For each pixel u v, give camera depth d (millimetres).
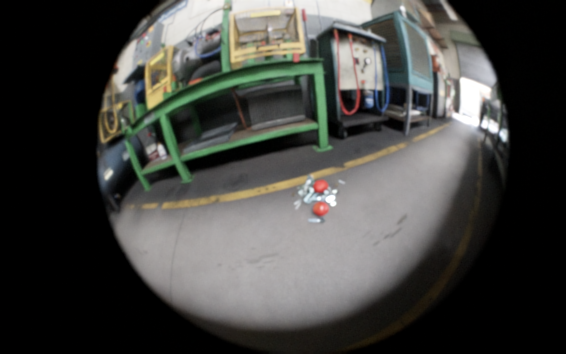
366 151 858
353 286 200
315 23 1060
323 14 1010
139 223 233
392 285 157
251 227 429
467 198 242
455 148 657
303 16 556
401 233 309
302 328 88
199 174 794
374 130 1205
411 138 959
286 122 921
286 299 184
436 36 1217
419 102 1792
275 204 539
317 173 711
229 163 909
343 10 1010
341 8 989
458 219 204
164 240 253
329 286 217
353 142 1006
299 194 584
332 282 227
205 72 965
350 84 888
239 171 799
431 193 404
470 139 717
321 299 180
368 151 854
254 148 1106
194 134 1181
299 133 1313
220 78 594
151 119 466
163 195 543
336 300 169
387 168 656
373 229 364
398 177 571
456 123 1354
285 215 482
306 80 1359
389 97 1795
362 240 338
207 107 1133
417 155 708
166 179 733
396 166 655
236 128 1069
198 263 236
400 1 385
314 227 421
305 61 705
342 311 130
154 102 514
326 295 190
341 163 769
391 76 969
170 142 572
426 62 782
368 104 913
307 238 382
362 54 804
